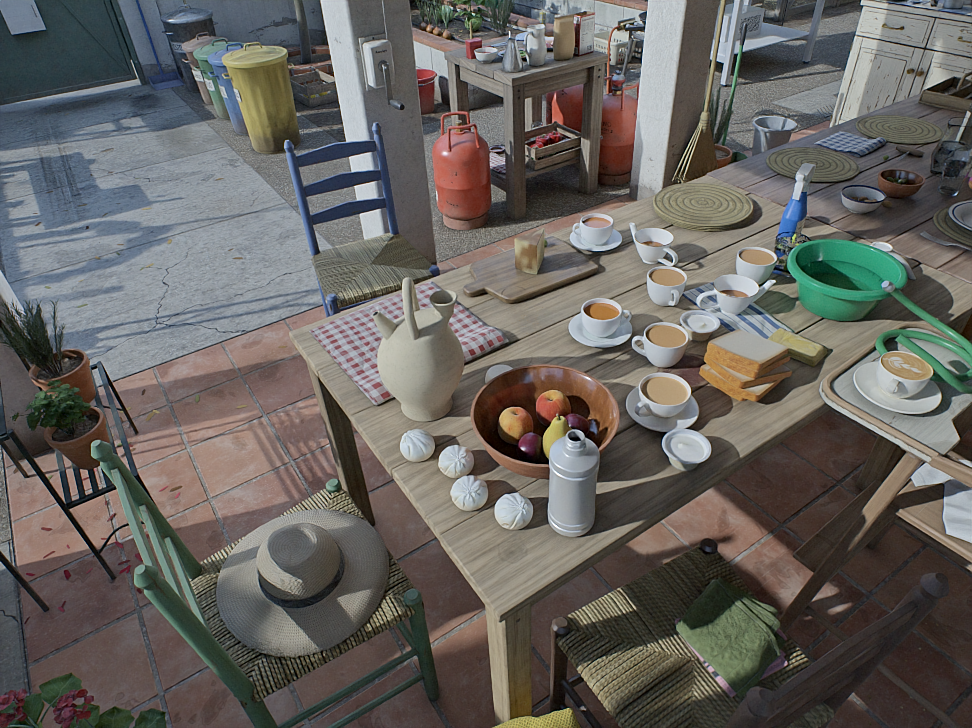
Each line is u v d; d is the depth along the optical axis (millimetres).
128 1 5637
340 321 1654
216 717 1652
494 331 1560
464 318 1641
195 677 1735
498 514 1139
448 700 1662
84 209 4003
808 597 1591
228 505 2178
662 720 1180
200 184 4224
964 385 1299
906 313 1590
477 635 1792
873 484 1780
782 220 1770
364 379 1468
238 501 2189
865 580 1872
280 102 4402
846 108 4062
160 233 3716
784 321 1585
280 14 6389
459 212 3503
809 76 5421
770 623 1260
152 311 3100
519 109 3294
